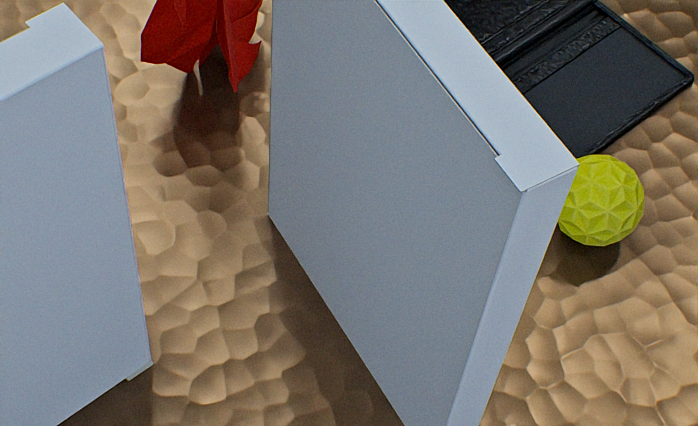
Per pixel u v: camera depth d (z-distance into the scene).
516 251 0.352
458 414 0.446
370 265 0.454
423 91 0.352
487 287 0.368
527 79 0.604
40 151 0.354
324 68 0.415
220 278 0.530
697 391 0.515
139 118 0.577
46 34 0.340
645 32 0.631
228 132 0.576
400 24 0.352
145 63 0.596
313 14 0.404
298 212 0.508
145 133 0.572
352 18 0.377
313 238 0.504
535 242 0.354
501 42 0.610
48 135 0.351
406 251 0.415
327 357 0.511
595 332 0.527
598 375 0.515
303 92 0.443
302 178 0.485
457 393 0.427
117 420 0.489
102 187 0.389
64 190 0.376
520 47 0.611
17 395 0.446
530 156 0.328
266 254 0.538
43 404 0.465
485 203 0.346
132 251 0.431
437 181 0.369
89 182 0.382
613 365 0.519
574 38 0.623
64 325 0.434
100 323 0.451
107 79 0.352
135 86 0.588
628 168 0.534
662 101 0.600
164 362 0.505
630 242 0.555
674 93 0.604
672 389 0.514
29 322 0.416
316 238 0.500
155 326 0.514
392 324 0.459
